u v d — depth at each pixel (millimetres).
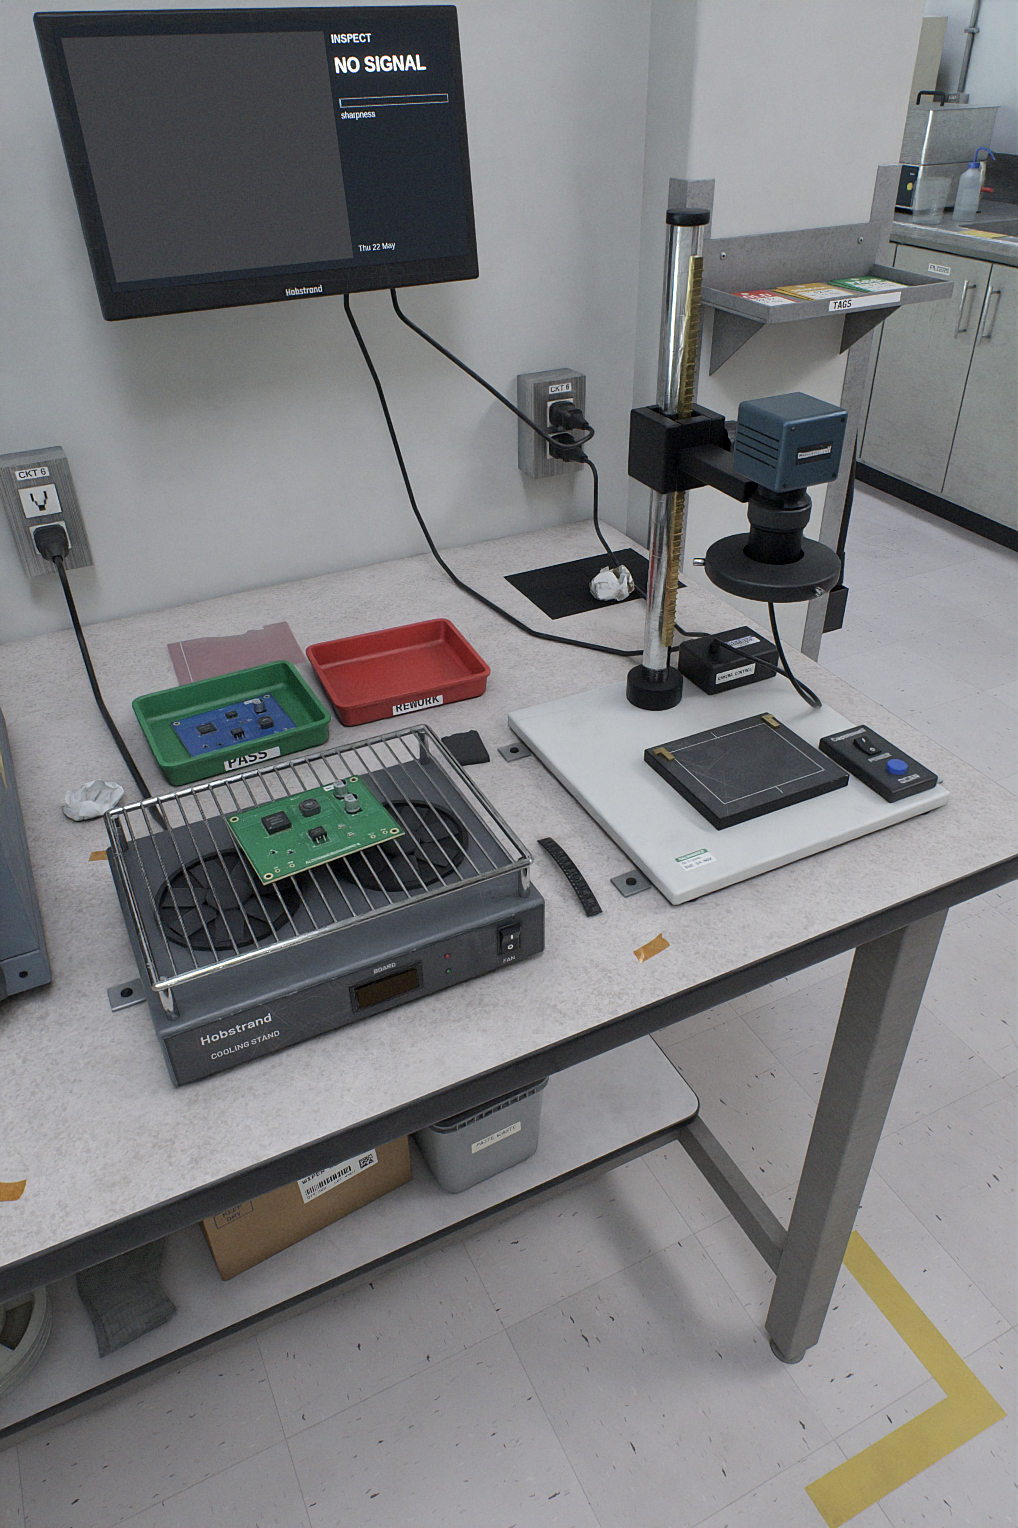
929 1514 1231
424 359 1197
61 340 1026
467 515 1325
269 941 682
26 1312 1224
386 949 674
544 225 1179
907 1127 1664
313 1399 1349
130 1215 587
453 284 1168
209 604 1211
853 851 831
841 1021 1035
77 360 1041
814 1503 1243
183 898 714
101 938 767
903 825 856
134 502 1136
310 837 712
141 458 1116
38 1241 574
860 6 1117
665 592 917
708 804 835
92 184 870
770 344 1287
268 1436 1314
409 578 1258
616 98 1142
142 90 859
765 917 772
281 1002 648
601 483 1389
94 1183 603
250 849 703
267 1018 650
